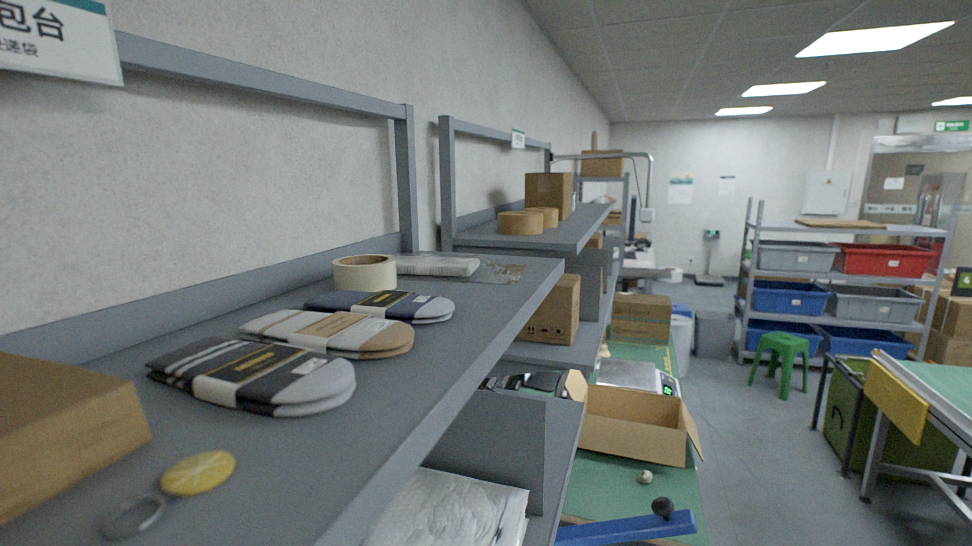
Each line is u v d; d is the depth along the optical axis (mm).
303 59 770
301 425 346
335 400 373
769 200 6867
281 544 236
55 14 397
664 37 2573
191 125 588
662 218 7446
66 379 317
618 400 1834
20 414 271
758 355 3716
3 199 420
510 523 614
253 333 522
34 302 447
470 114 1517
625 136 7360
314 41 792
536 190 1677
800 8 2122
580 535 994
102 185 496
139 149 530
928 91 4538
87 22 420
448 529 606
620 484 1481
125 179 518
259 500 267
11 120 421
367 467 296
